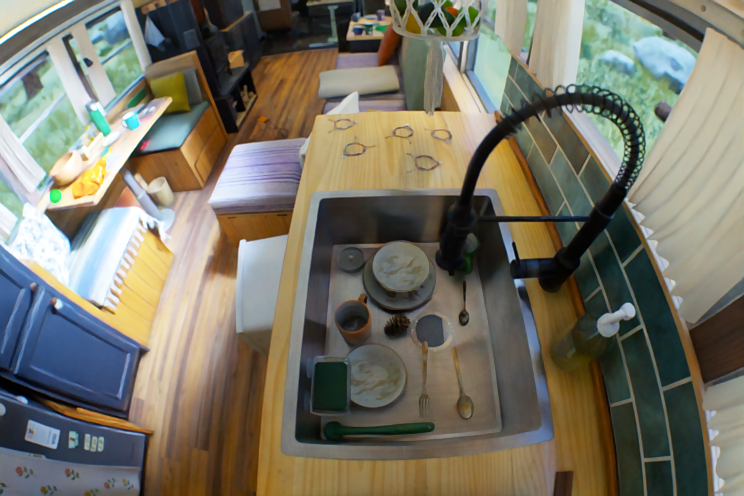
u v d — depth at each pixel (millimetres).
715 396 184
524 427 489
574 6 390
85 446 692
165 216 1981
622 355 405
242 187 1434
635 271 390
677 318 287
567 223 607
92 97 1359
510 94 847
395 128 924
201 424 1195
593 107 253
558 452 398
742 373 176
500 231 679
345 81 1970
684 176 263
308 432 526
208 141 2156
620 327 419
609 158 471
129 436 956
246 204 1412
